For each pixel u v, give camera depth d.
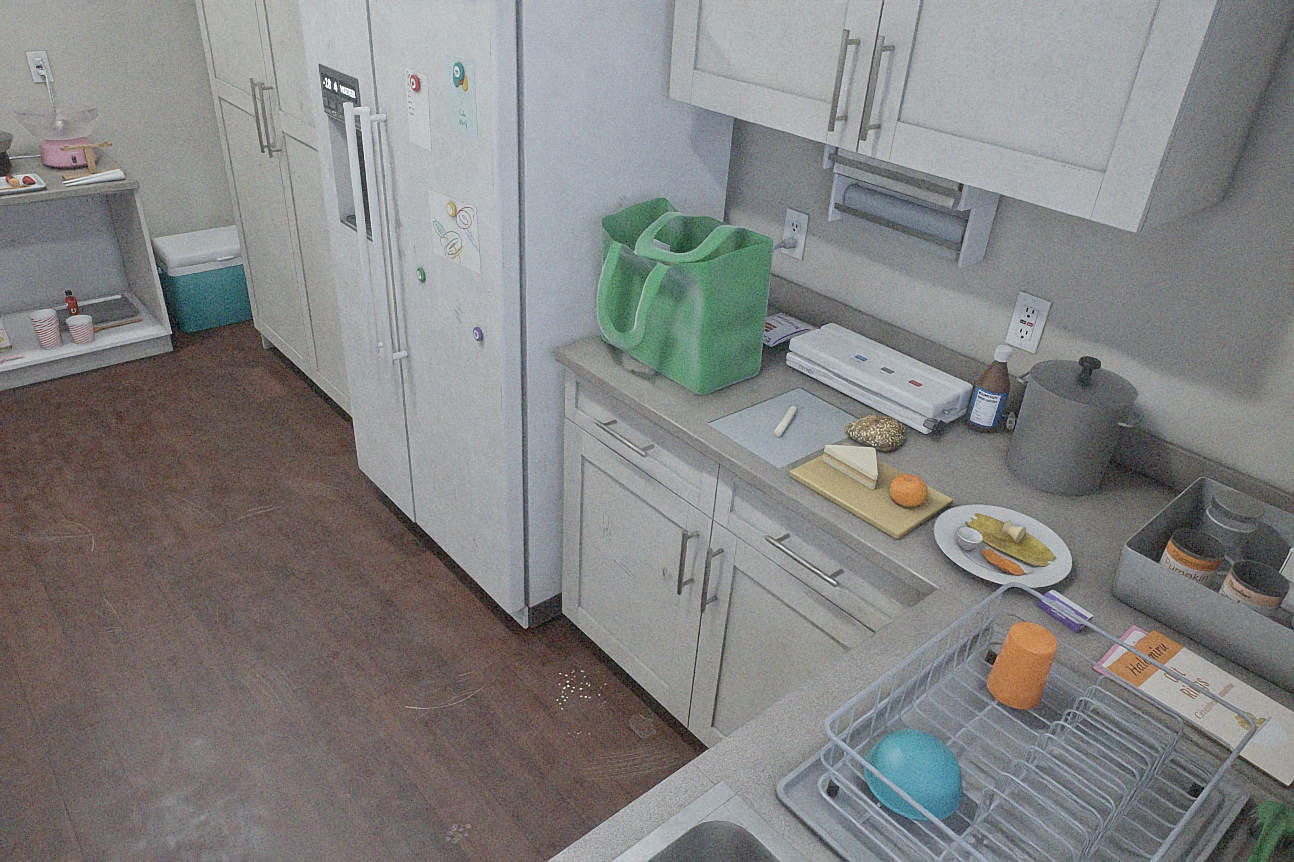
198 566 2.734
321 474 3.184
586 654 2.517
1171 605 1.352
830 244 2.167
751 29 1.752
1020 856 1.024
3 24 3.462
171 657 2.418
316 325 3.336
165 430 3.367
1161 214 1.356
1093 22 1.289
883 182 1.856
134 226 3.672
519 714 2.323
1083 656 1.196
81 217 3.887
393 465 2.791
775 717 1.177
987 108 1.444
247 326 4.156
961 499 1.637
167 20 3.805
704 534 1.896
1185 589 1.325
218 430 3.388
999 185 1.459
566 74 1.851
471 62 1.790
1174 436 1.692
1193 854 1.037
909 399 1.821
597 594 2.341
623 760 2.220
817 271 2.223
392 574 2.755
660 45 1.975
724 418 1.837
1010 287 1.851
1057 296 1.782
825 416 1.868
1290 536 1.485
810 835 1.032
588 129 1.946
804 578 1.700
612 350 2.075
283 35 2.773
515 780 2.152
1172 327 1.637
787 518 1.697
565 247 2.045
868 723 1.168
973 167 1.484
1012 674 1.162
